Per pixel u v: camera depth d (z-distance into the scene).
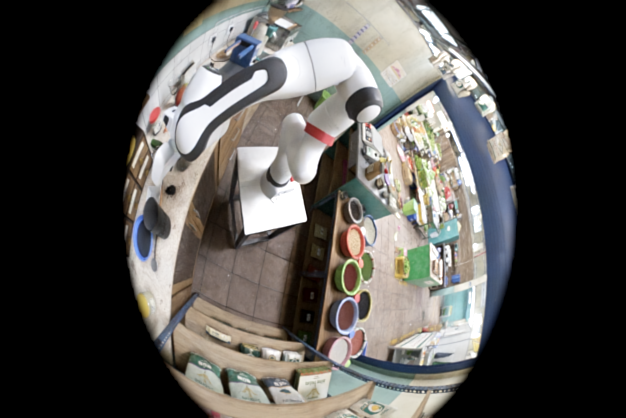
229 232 1.340
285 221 0.872
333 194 1.617
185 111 0.154
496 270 0.433
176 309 0.456
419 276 2.769
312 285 1.649
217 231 1.259
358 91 0.301
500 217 0.485
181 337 0.312
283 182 0.742
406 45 1.282
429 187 4.366
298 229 1.838
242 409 0.177
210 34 0.419
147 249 0.288
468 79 0.558
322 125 0.473
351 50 0.234
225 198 1.375
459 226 4.162
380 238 2.864
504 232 0.406
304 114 2.330
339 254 1.370
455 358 1.830
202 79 0.188
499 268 0.397
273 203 0.849
